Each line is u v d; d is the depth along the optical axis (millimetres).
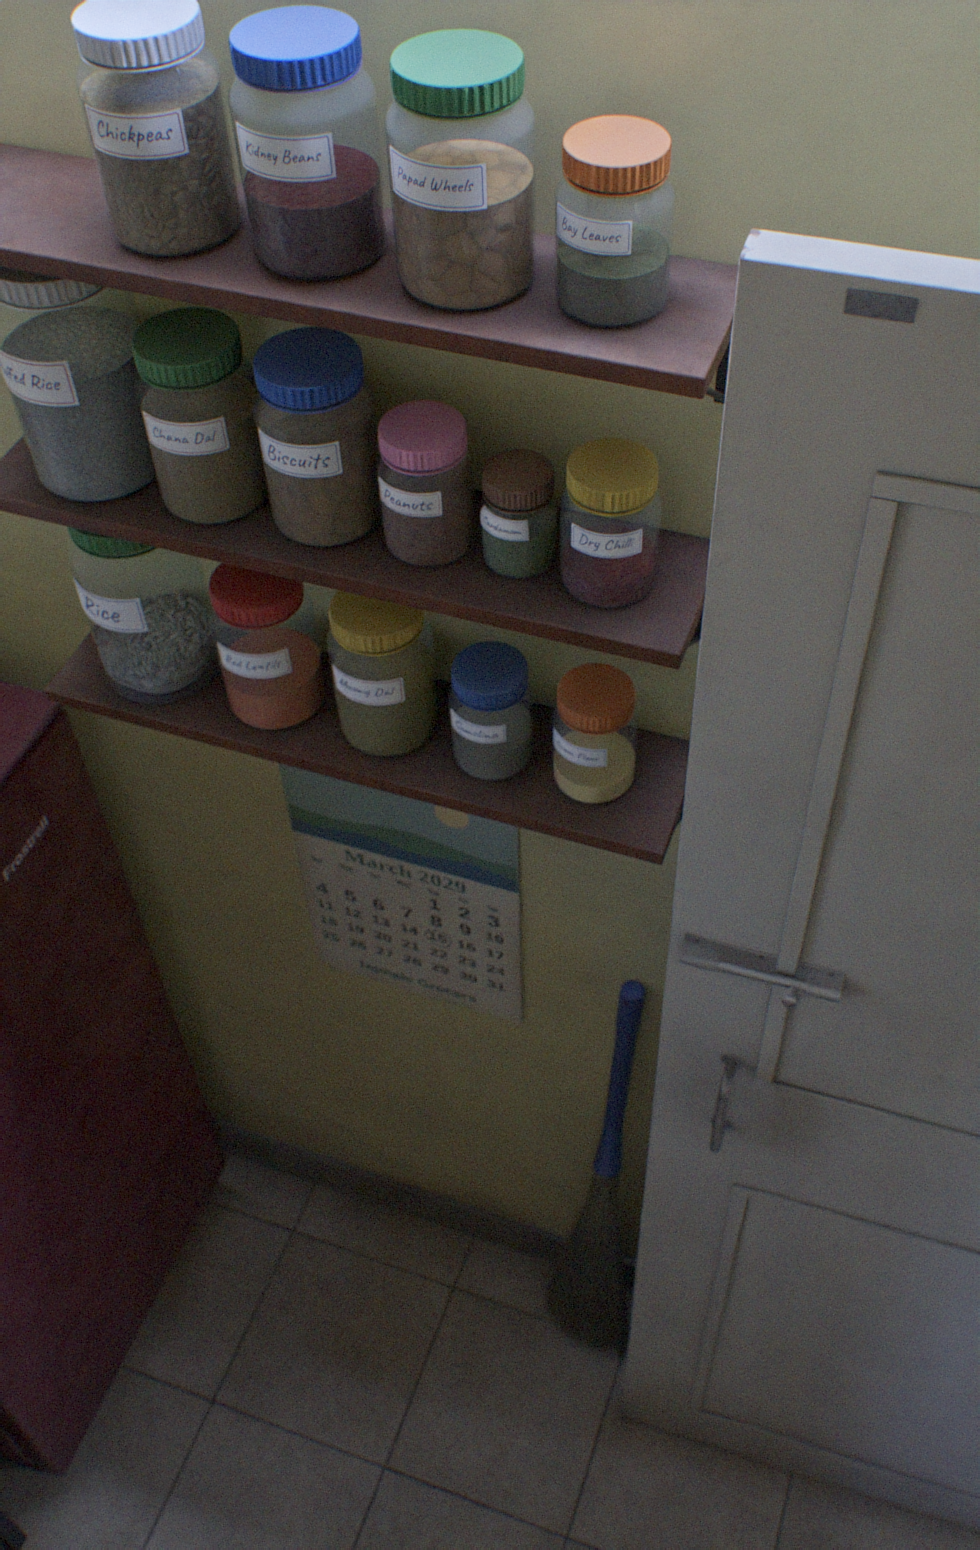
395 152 987
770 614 1043
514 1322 2454
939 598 988
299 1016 2208
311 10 1021
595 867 1689
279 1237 2558
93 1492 2291
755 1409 2145
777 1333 1928
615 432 1242
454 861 1769
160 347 1210
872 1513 2251
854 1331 1852
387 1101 2313
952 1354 1813
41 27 1152
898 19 937
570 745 1370
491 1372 2401
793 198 1044
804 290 858
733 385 918
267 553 1283
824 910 1265
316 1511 2267
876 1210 1613
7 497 1341
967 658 1018
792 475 953
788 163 1027
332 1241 2552
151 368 1201
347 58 990
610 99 1038
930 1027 1339
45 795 1698
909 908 1228
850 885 1230
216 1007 2282
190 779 1847
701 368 1006
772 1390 2073
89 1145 2019
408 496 1207
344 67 992
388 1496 2279
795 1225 1696
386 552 1282
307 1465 2311
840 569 996
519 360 1039
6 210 1166
